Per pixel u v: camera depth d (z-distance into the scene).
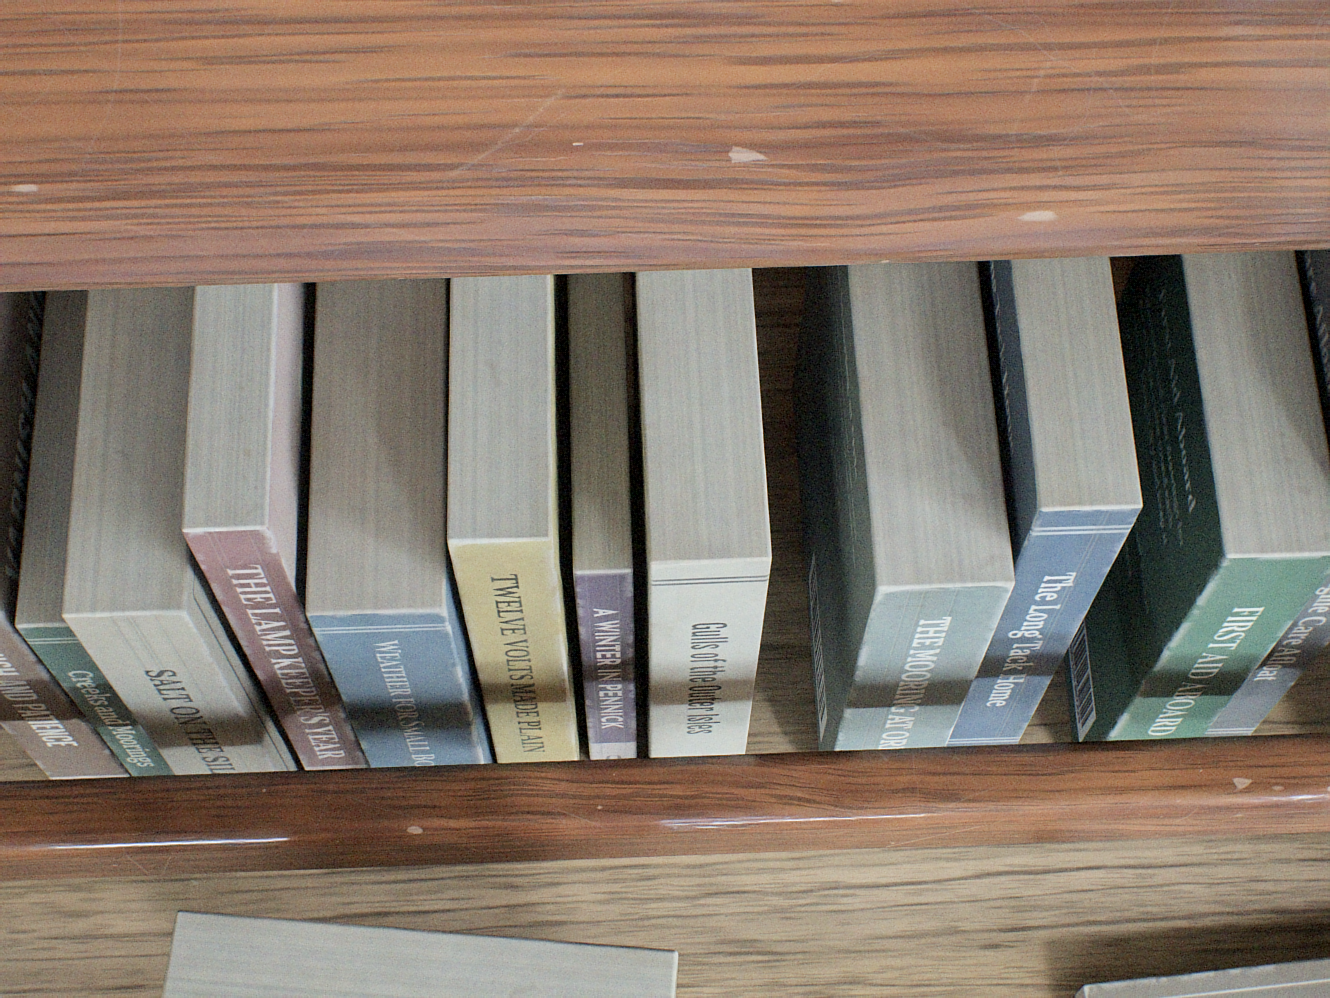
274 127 0.172
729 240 0.192
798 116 0.174
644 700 0.724
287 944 0.462
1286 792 0.571
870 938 0.692
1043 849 0.704
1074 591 0.569
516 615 0.561
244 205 0.183
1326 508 0.533
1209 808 0.572
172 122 0.171
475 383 0.531
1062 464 0.523
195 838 0.566
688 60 0.166
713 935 0.692
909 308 0.570
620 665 0.620
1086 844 0.705
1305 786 0.572
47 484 0.563
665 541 0.529
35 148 0.174
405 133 0.174
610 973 0.460
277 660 0.585
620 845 0.579
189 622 0.527
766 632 0.734
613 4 0.159
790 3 0.160
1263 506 0.533
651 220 0.188
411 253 0.191
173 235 0.187
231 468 0.508
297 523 0.547
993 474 0.551
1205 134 0.179
